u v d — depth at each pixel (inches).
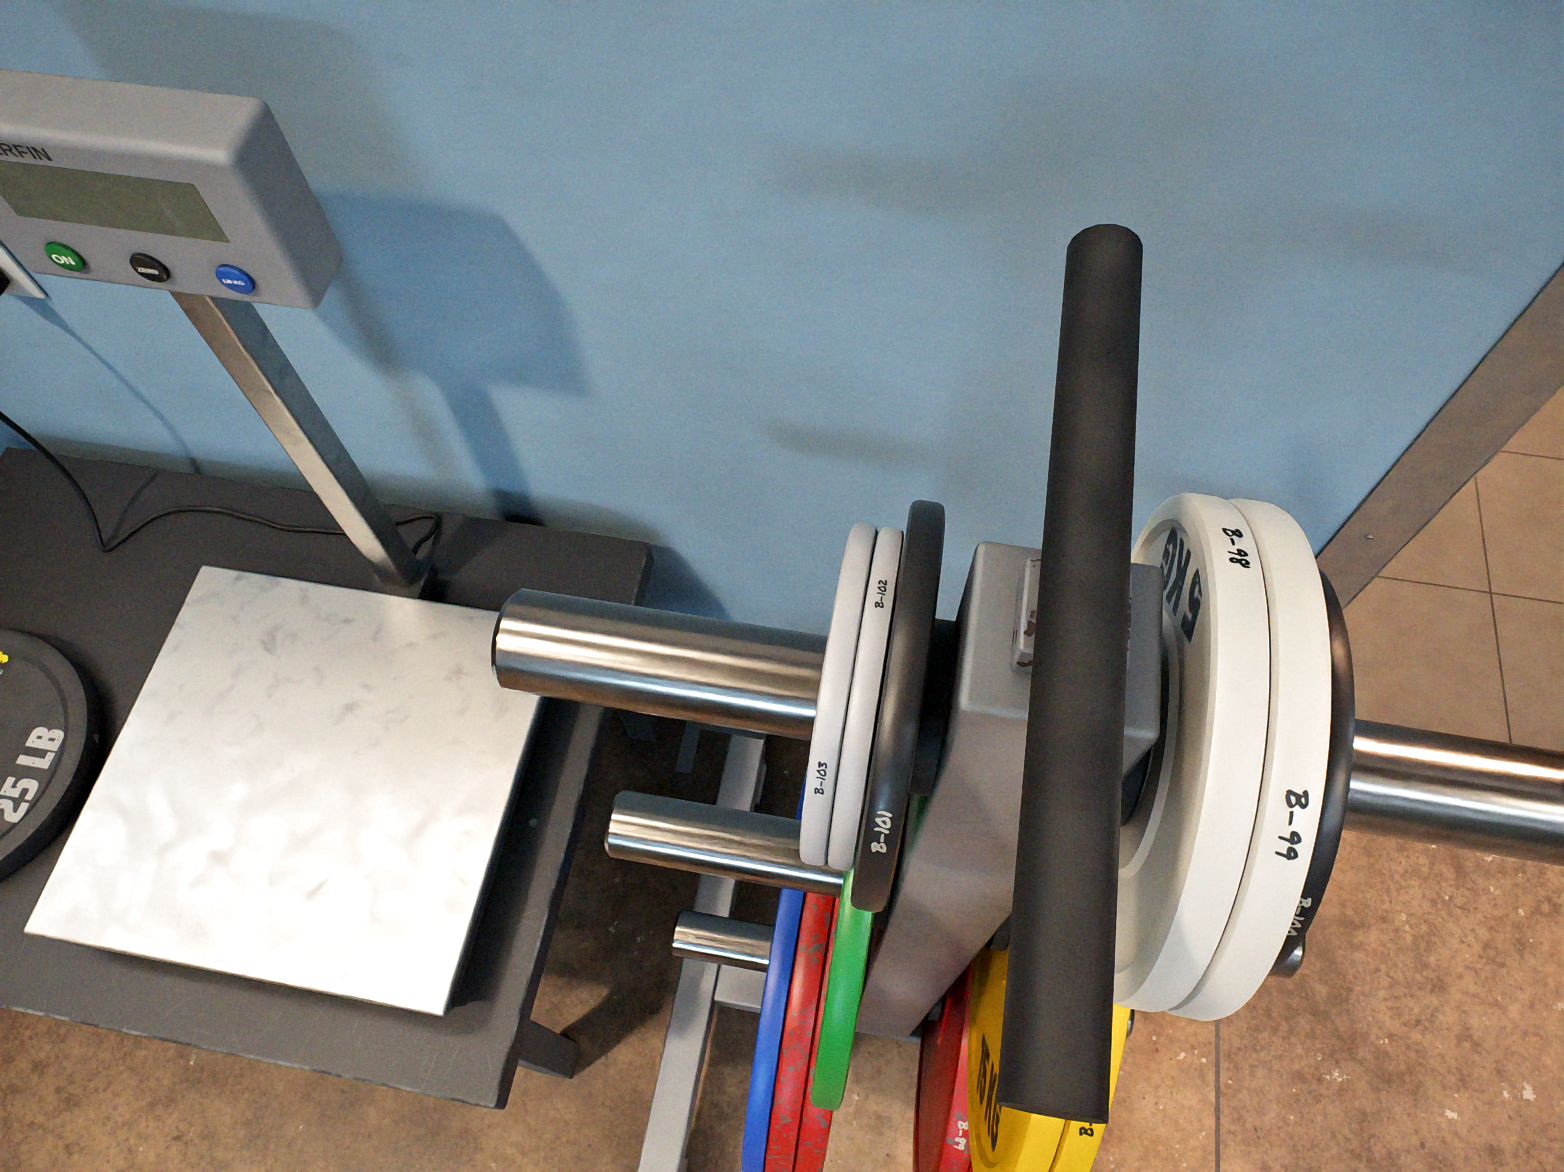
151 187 27.51
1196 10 25.38
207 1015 41.61
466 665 45.24
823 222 33.15
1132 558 21.89
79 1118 58.60
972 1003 35.89
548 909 43.31
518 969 42.21
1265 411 37.02
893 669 16.43
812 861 18.84
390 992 39.28
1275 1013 60.09
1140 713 15.86
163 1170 57.38
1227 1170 56.59
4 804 44.52
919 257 33.70
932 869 24.38
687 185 32.83
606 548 50.94
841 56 28.09
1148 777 18.31
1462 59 25.26
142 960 42.60
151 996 41.97
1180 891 15.54
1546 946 61.50
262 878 41.26
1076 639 14.47
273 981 39.56
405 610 46.49
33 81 27.55
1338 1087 58.32
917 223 32.52
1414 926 62.12
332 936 40.22
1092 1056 12.16
